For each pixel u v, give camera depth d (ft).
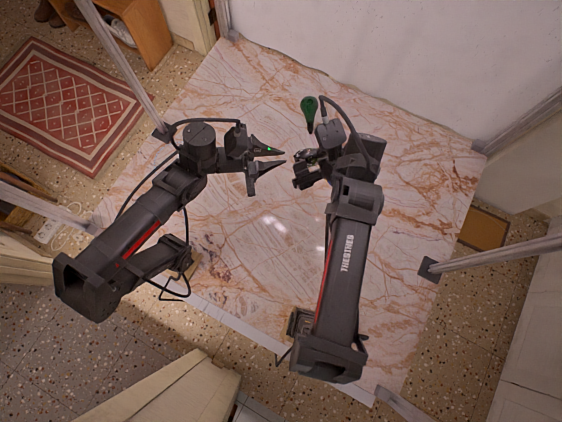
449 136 3.405
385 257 3.030
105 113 6.331
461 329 5.328
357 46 3.058
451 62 2.748
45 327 5.223
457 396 5.046
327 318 1.416
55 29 6.907
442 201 3.198
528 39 2.319
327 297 1.437
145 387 2.852
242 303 2.890
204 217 3.108
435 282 2.934
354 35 2.955
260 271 2.972
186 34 6.492
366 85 3.434
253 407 4.953
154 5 5.846
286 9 3.115
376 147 1.651
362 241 1.499
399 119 3.452
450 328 5.329
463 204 3.193
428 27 2.596
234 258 3.002
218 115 3.427
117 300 1.836
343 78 3.499
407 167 3.295
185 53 6.791
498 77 2.680
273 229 3.087
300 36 3.305
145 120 6.324
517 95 2.722
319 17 2.988
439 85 3.012
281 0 3.057
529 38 2.310
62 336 5.190
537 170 4.668
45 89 6.461
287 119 3.428
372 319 2.871
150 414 2.557
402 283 2.964
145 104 2.806
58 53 6.694
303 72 3.601
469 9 2.322
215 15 6.219
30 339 5.169
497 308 5.433
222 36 3.698
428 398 5.030
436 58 2.785
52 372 5.040
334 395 5.019
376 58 3.069
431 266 2.928
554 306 4.658
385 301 2.916
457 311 5.408
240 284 2.936
